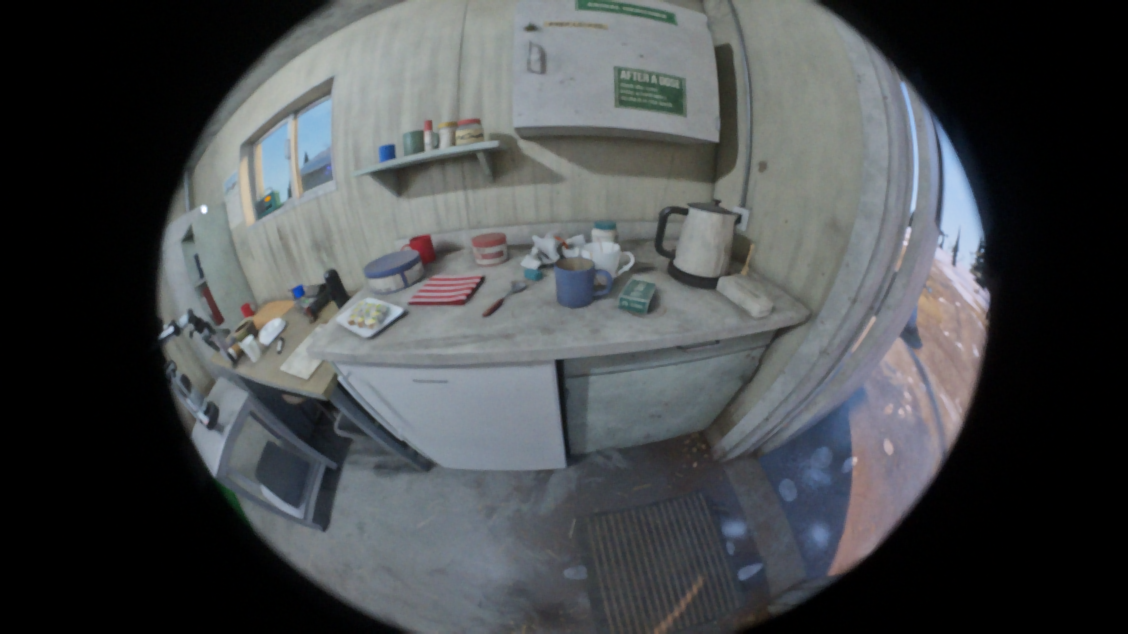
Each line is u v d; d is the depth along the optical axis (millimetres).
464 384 505
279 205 658
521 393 539
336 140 555
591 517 707
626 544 575
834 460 644
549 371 504
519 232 901
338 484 613
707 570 374
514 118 509
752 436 700
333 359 396
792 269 573
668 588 332
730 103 600
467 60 503
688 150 789
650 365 616
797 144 422
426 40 397
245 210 523
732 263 770
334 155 590
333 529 350
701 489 766
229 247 534
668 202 909
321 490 527
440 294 583
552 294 589
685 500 732
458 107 616
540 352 432
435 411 564
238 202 463
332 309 791
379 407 547
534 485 852
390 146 564
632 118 535
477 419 595
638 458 966
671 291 597
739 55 409
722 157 771
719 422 929
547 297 577
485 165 673
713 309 522
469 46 463
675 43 377
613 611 252
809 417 610
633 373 625
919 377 736
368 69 404
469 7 323
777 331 648
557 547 577
